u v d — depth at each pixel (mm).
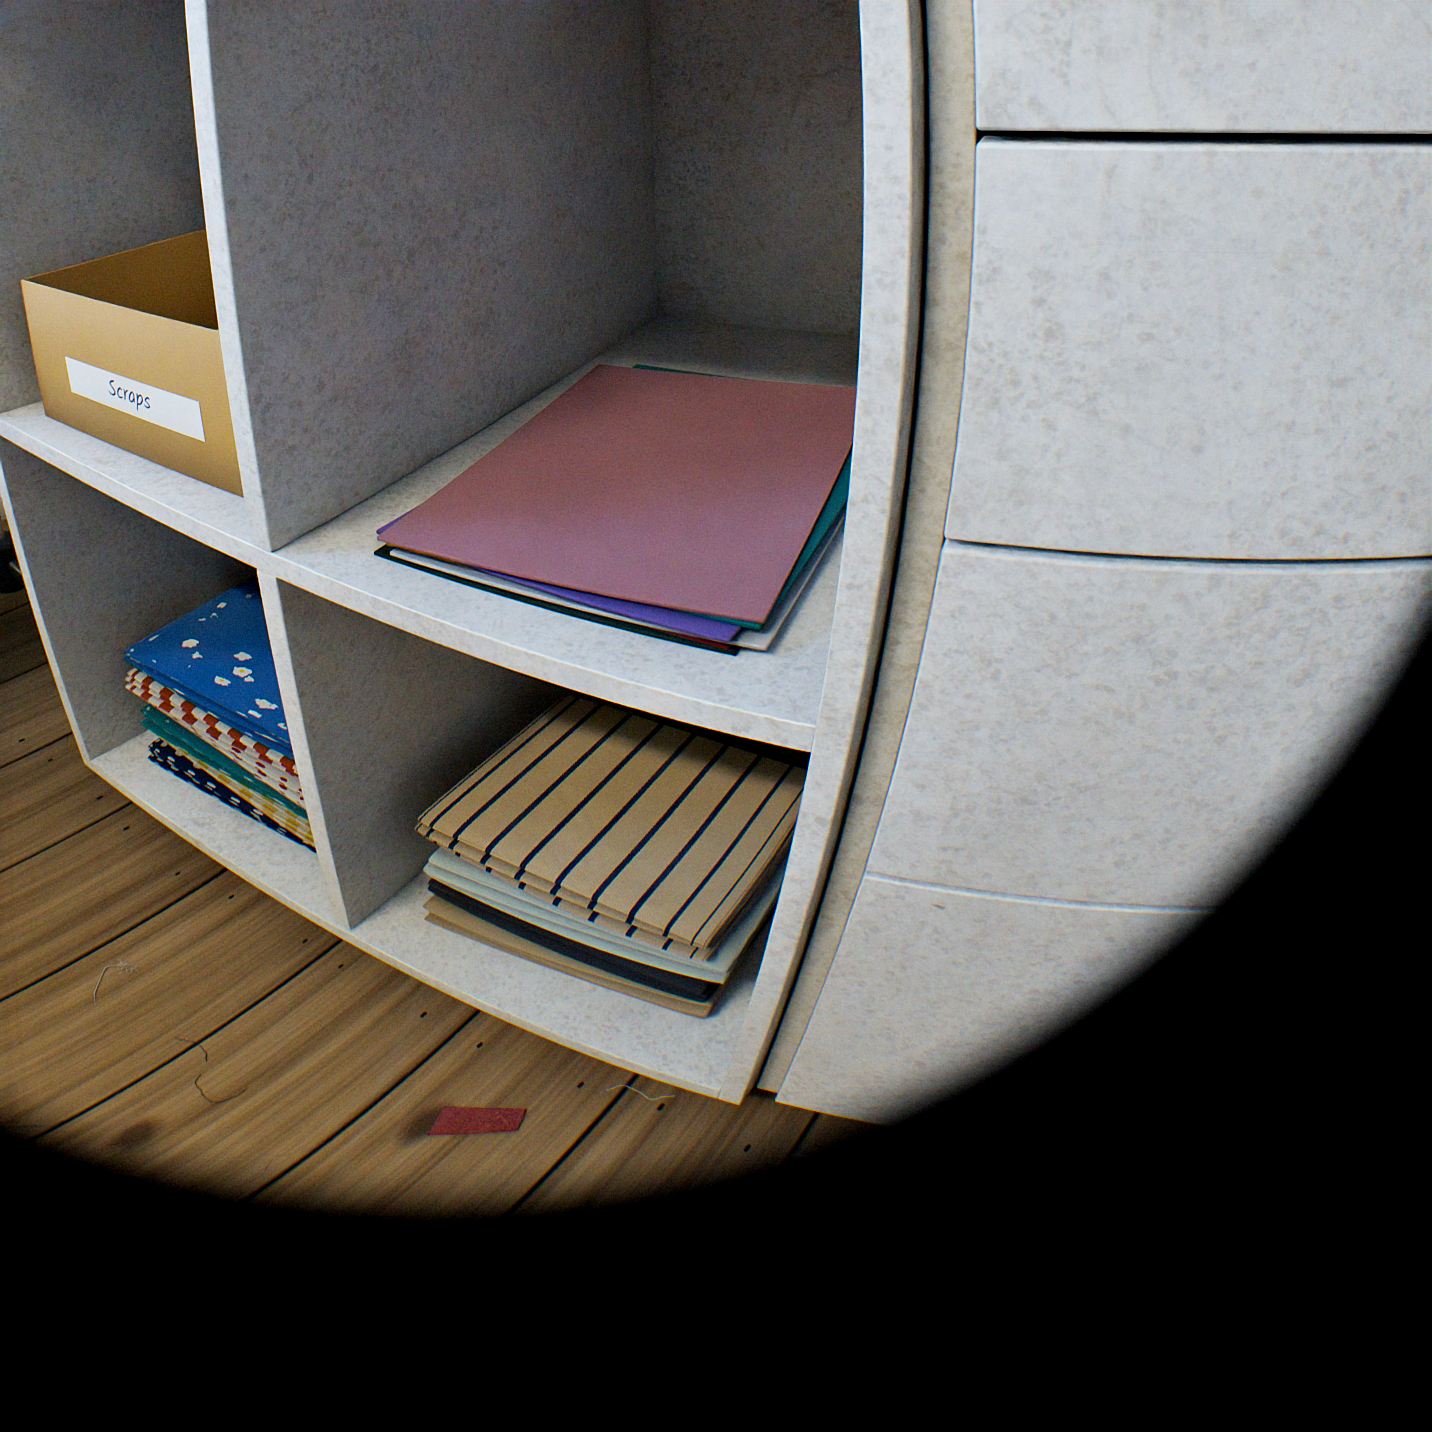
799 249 859
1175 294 259
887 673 347
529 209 770
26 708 968
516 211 756
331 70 601
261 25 557
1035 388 292
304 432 581
